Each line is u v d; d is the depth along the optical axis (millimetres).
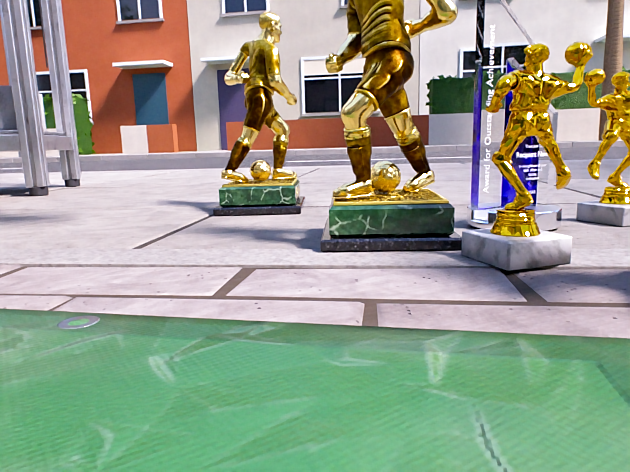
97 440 167
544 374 205
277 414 180
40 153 1114
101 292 352
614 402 182
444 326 269
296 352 234
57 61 1328
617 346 231
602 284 335
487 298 313
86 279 388
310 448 159
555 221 523
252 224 636
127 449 162
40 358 235
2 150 1098
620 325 262
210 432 170
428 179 524
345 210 446
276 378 208
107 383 208
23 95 1091
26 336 264
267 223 640
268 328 267
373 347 237
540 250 370
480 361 219
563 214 639
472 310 293
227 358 230
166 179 1587
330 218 448
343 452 157
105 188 1296
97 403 192
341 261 412
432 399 188
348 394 193
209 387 202
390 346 238
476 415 176
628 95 538
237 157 735
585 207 578
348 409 182
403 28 443
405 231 445
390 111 479
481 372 208
